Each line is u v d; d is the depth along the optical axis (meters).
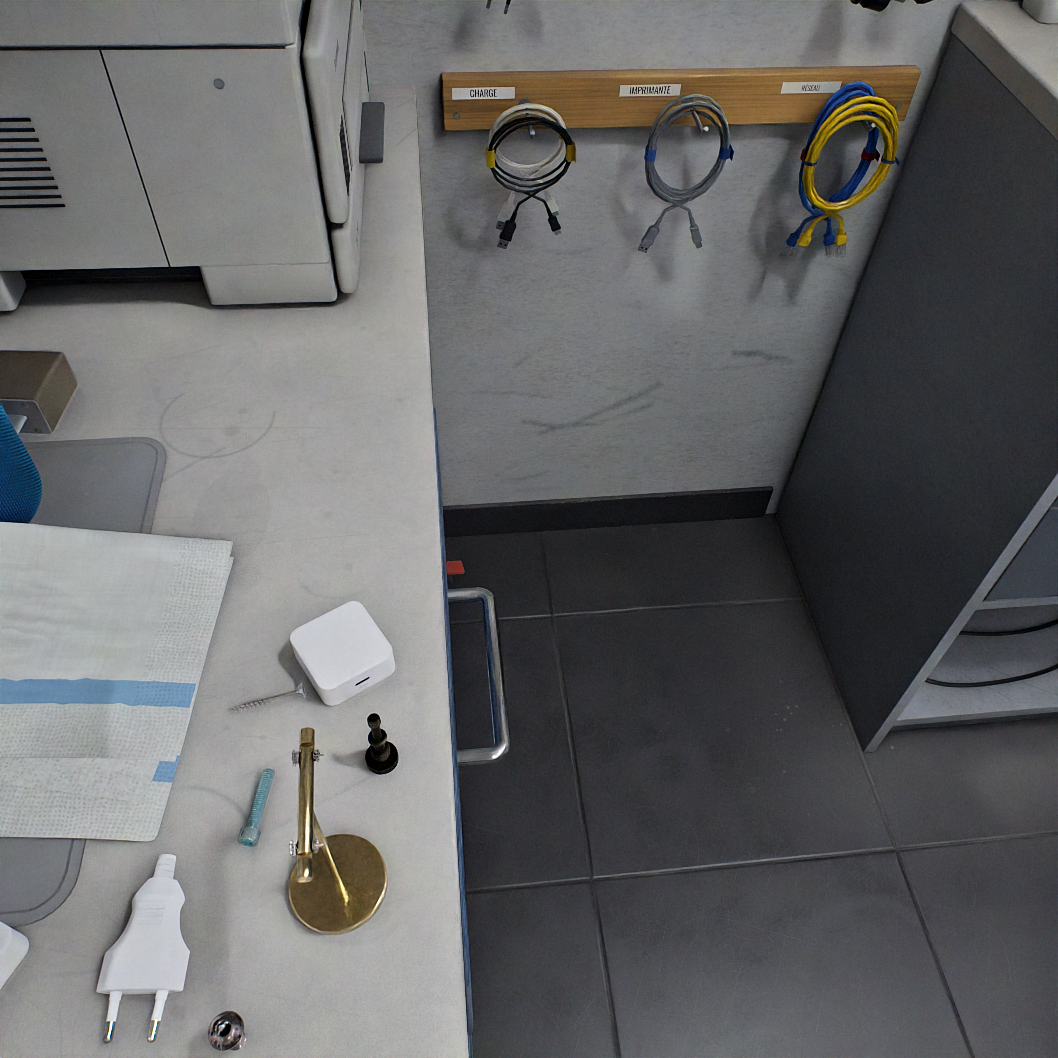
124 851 0.422
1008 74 0.951
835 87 1.072
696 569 1.629
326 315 0.685
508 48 1.019
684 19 1.015
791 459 1.609
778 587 1.609
